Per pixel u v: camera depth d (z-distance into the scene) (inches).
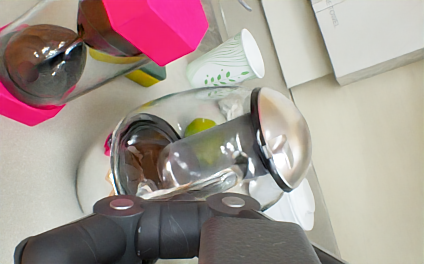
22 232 9.48
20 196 9.76
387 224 25.70
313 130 28.38
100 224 3.53
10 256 8.97
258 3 30.03
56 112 10.48
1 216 9.09
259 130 8.77
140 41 7.62
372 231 26.18
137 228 3.75
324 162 27.93
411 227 24.92
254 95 9.42
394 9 22.17
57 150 11.38
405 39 21.85
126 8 6.97
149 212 3.83
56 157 11.26
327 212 27.38
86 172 10.86
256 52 21.84
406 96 25.29
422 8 21.39
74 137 12.17
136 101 16.00
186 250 3.84
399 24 22.02
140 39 7.56
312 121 28.43
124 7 6.99
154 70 15.81
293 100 28.81
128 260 3.80
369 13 22.89
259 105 9.05
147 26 7.23
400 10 22.00
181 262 15.40
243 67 19.60
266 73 29.57
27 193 9.99
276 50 28.32
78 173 11.37
